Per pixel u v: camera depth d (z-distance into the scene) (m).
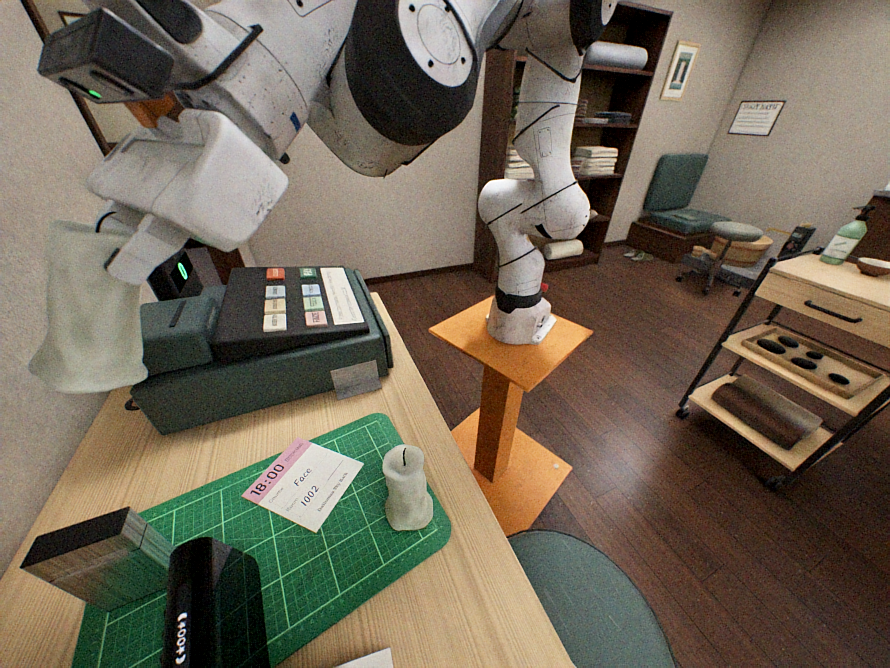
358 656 0.303
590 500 1.221
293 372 0.528
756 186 3.195
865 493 1.282
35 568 0.259
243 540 0.377
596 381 1.775
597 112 2.556
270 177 0.213
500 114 2.121
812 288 1.029
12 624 0.313
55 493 0.418
